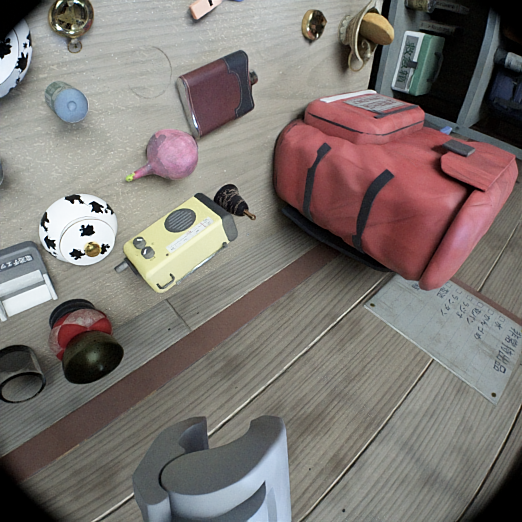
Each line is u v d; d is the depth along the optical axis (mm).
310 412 469
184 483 131
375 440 436
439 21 1276
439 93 1450
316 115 510
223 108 438
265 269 692
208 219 476
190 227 472
